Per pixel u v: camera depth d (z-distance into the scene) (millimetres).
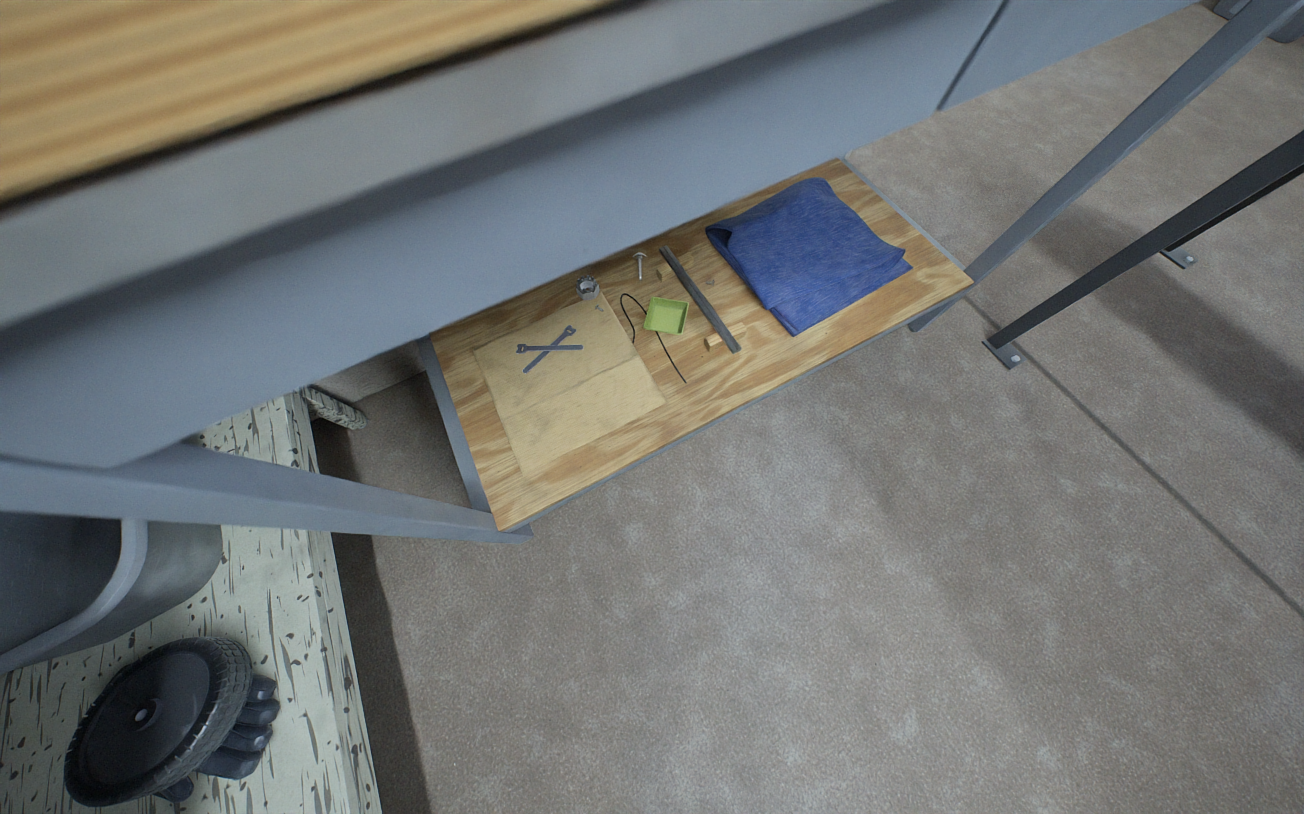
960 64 243
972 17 216
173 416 187
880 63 212
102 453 185
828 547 844
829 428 948
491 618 817
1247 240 1115
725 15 131
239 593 622
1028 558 821
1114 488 868
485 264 199
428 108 114
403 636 810
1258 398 935
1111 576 802
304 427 772
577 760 720
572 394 765
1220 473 872
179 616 613
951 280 838
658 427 735
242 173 106
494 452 728
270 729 543
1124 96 1377
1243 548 812
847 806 681
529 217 188
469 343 824
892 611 793
